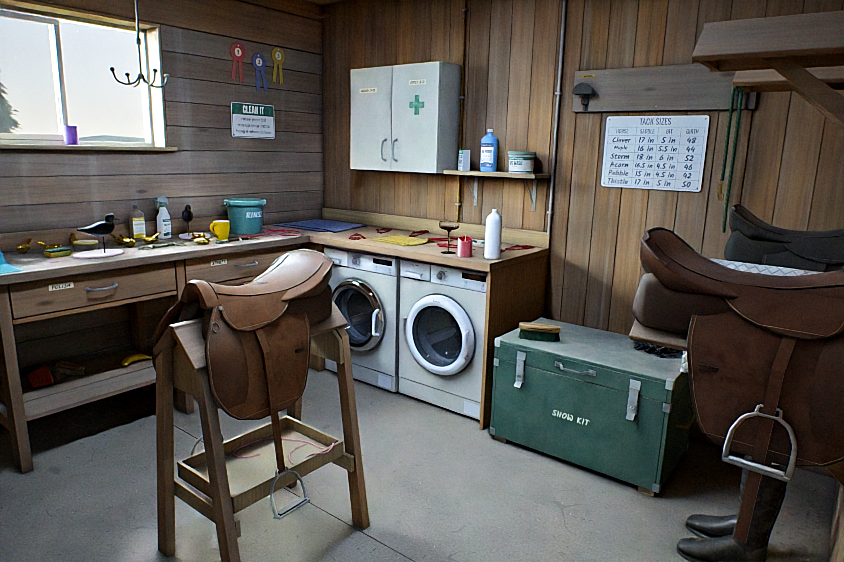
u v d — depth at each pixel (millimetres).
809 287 1260
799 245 2214
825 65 1540
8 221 2774
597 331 2959
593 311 3210
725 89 2617
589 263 3179
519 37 3216
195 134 3486
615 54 2914
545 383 2675
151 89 3338
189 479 1924
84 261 2589
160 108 3310
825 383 1177
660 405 2360
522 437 2801
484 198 3525
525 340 2785
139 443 2779
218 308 1695
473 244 3300
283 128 3998
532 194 3317
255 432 2203
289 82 3978
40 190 2865
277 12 3812
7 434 2819
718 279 1344
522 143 3310
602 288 3156
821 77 1848
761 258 2294
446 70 3358
